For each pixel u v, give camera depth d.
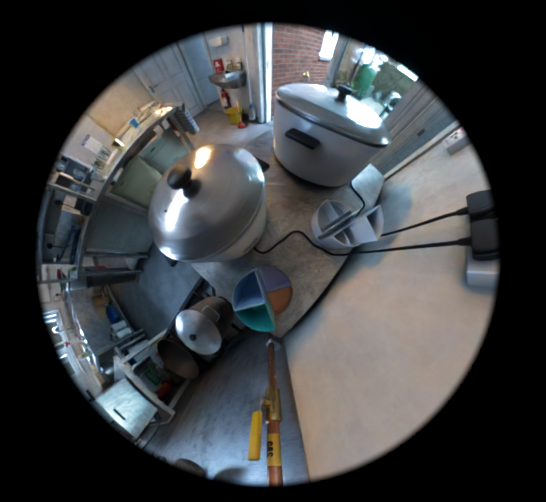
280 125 0.199
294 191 0.344
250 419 0.125
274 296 0.327
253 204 0.159
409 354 0.058
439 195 0.091
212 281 0.332
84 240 0.305
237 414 0.153
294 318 0.325
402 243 0.174
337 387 0.103
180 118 0.494
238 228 0.157
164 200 0.145
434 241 0.095
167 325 1.146
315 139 0.173
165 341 0.575
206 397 0.308
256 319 0.272
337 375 0.122
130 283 1.175
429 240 0.106
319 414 0.078
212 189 0.144
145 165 0.557
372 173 0.350
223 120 1.309
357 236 0.255
